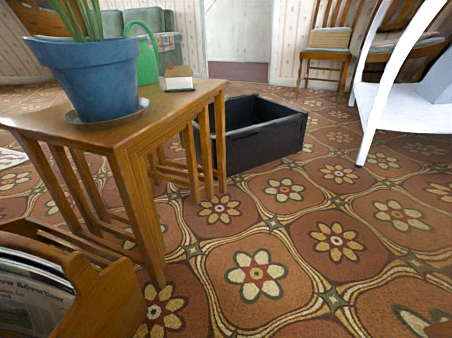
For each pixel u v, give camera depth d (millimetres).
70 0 3066
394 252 762
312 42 1949
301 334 573
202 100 652
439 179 1091
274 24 2354
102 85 423
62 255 392
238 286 692
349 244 798
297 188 1073
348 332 577
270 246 808
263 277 713
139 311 587
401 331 591
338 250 780
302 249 792
